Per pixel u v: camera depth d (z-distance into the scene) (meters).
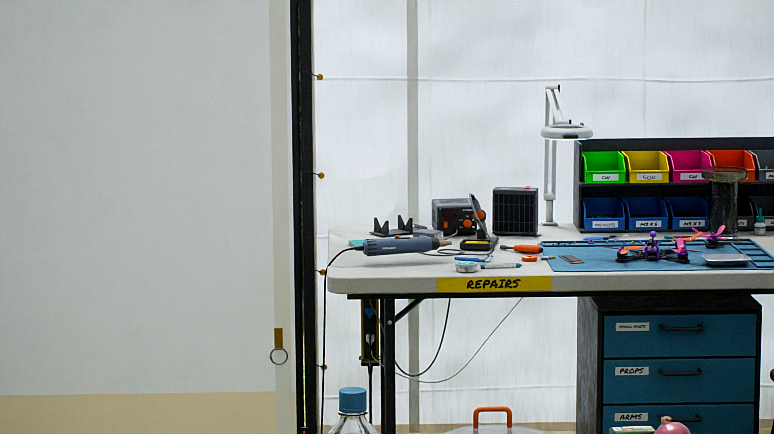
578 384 5.155
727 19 5.340
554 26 5.327
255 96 5.342
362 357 5.288
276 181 5.385
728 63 5.361
